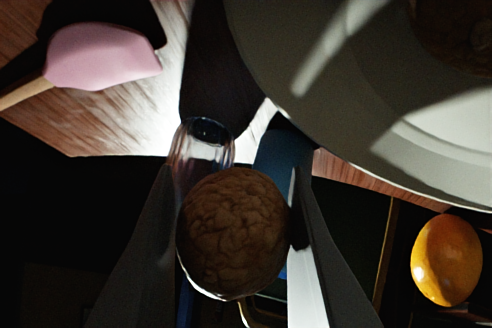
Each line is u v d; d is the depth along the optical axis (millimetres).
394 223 760
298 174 88
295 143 216
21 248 2105
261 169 216
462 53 85
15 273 2082
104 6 95
